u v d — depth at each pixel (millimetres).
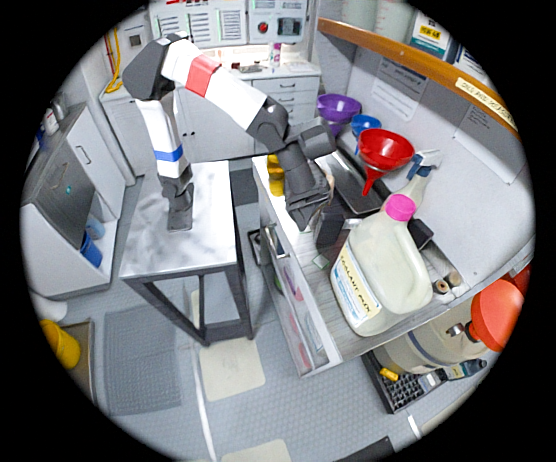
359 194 778
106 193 1620
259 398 1134
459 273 527
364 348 472
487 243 443
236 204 2031
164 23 1578
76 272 1247
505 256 404
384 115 653
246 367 1230
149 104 400
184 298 1471
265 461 936
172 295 1481
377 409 1100
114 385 1101
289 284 1023
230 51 2013
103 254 1540
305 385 1182
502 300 619
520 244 366
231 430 1028
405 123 588
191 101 1827
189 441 974
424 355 824
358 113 718
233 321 1191
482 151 409
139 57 321
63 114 1258
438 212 557
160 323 1359
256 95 389
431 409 1074
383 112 654
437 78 322
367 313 415
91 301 1409
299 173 461
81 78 1319
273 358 1269
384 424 1047
